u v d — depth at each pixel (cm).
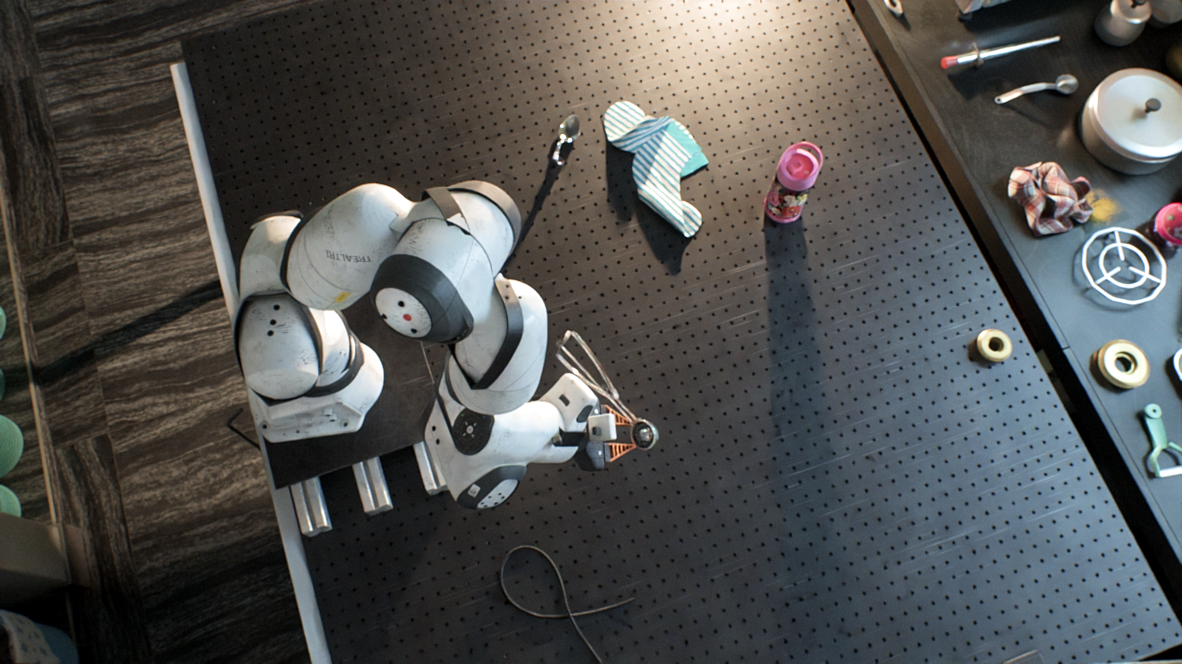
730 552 155.4
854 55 188.9
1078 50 195.8
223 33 189.7
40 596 230.9
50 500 239.2
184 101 184.5
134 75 288.7
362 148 180.8
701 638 151.7
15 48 291.8
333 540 155.6
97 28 294.5
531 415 130.5
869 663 149.6
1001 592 153.5
